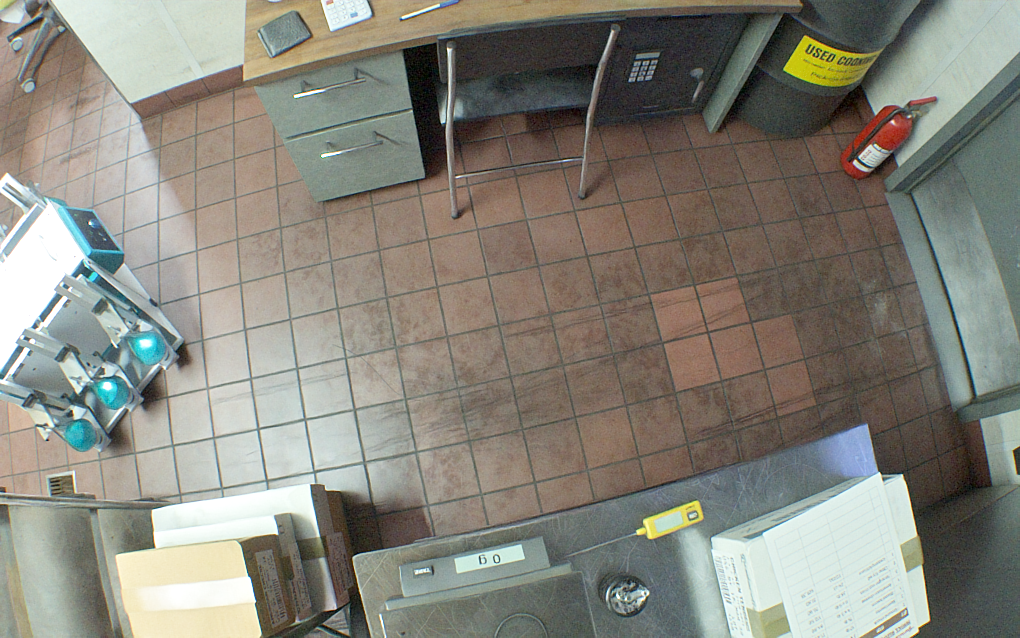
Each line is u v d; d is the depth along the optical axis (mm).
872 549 801
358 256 1950
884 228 2056
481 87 1586
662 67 1798
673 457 1840
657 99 1979
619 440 1847
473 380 1873
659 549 951
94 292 1429
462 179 2023
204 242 1945
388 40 1281
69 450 1757
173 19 1643
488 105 1584
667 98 1983
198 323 1880
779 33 1675
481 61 1310
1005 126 1481
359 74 1387
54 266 1429
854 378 1917
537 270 1959
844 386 1910
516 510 1790
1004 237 1622
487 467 1816
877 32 1498
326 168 1755
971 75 1466
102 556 1189
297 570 1293
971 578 1041
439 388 1864
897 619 775
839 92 1834
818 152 2114
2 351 1365
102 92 2088
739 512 968
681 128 2103
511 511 1789
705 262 1988
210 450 1789
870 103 2046
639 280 1964
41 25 2004
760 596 785
